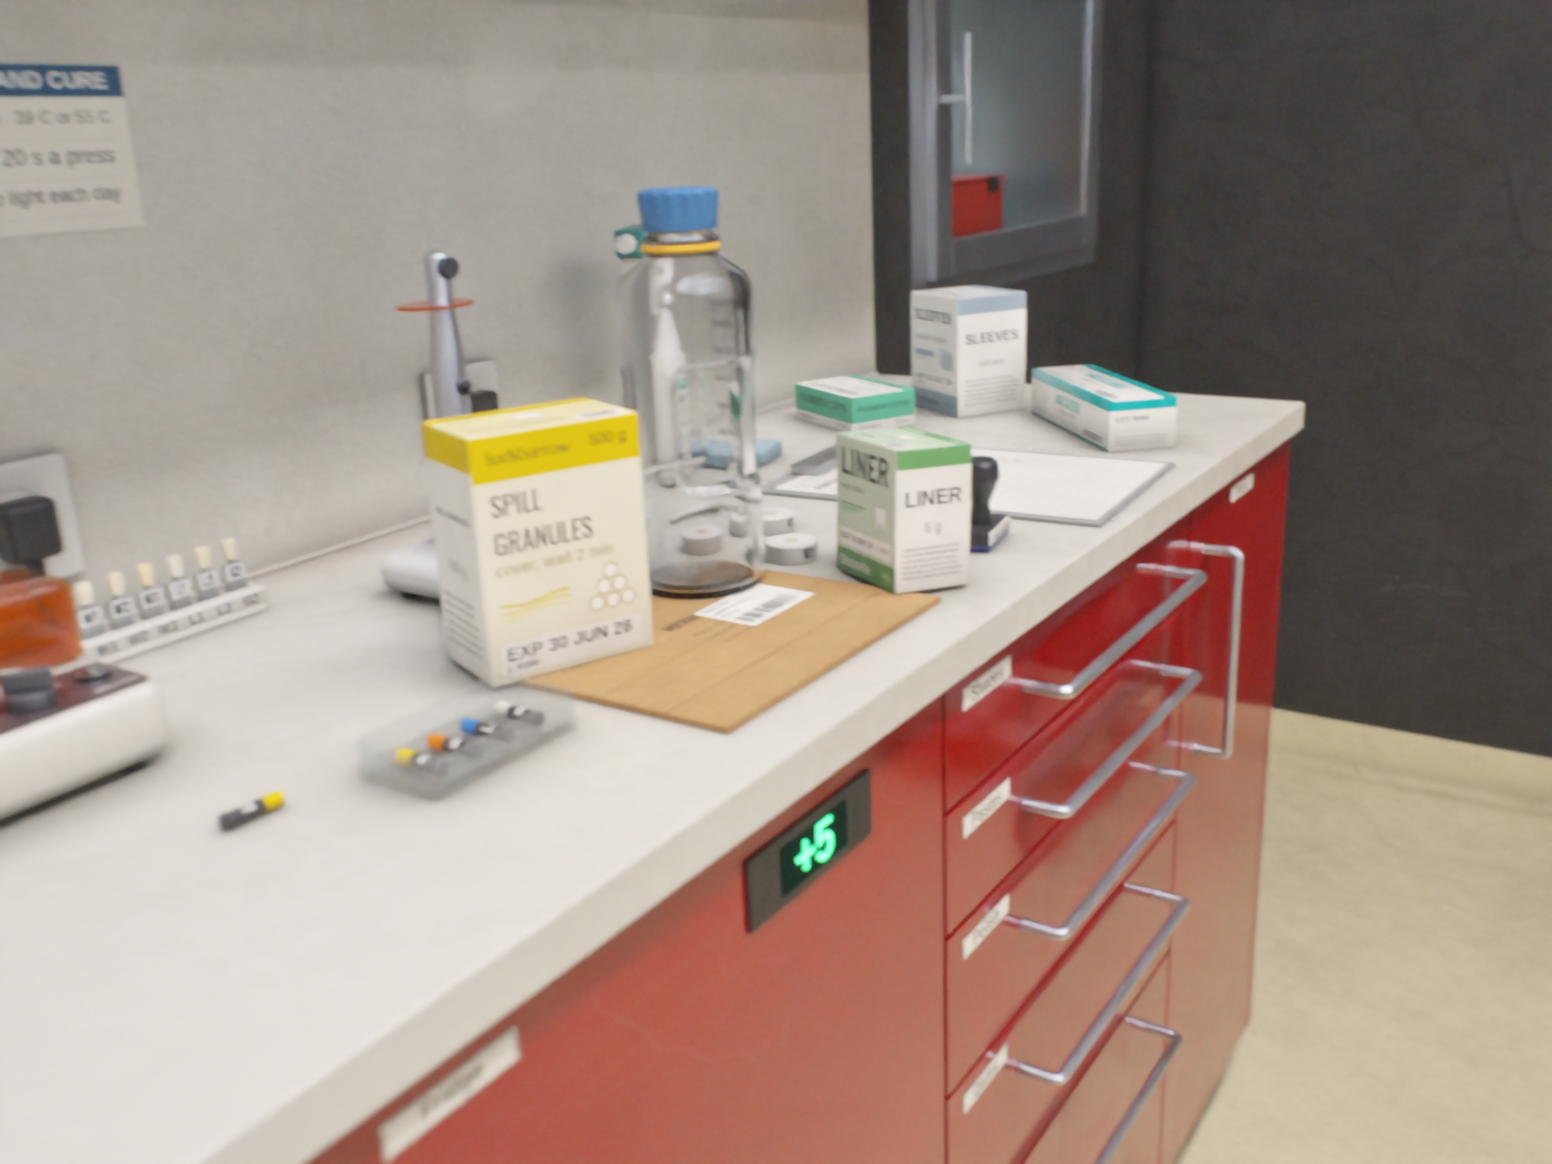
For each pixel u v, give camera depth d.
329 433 1.145
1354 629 2.634
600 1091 0.668
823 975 0.838
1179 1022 1.525
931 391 1.610
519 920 0.600
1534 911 2.222
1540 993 2.018
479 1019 0.573
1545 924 2.185
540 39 1.283
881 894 0.888
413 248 1.192
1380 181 2.408
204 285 1.034
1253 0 2.442
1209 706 1.461
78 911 0.623
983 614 0.947
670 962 0.702
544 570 0.846
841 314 1.779
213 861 0.662
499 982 0.580
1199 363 2.661
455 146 1.216
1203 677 1.428
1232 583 1.364
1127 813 1.280
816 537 1.140
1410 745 2.633
